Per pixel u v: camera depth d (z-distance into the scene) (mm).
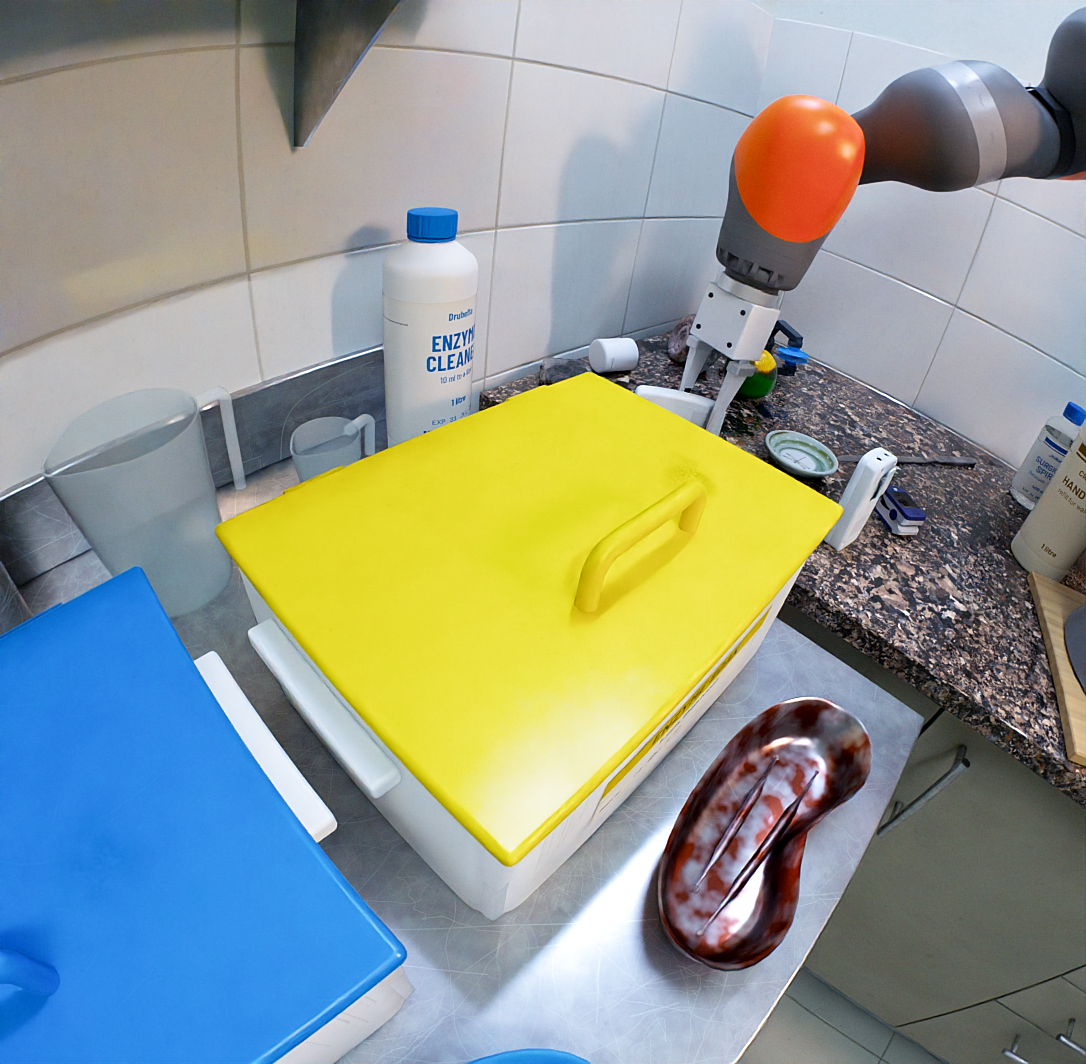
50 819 156
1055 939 481
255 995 134
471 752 213
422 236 446
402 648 245
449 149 516
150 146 315
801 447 710
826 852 334
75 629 220
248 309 463
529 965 270
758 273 538
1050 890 472
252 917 153
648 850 329
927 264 788
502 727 223
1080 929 451
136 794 173
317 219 463
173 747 191
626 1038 243
